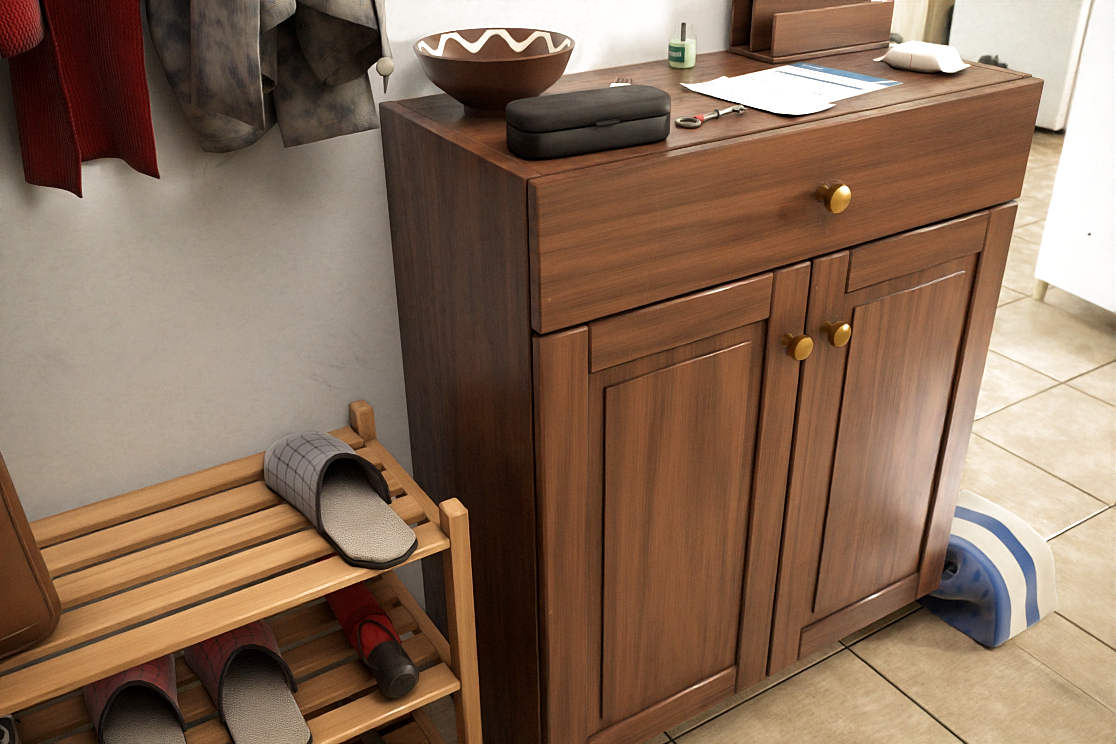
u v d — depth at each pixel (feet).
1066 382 7.591
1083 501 6.302
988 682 5.018
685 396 3.663
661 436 3.679
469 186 3.327
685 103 3.728
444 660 4.012
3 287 3.365
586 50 4.173
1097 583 5.642
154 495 3.792
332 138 3.755
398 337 4.242
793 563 4.428
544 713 3.987
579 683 3.978
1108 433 6.975
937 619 5.408
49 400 3.590
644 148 3.246
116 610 3.248
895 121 3.661
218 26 2.918
